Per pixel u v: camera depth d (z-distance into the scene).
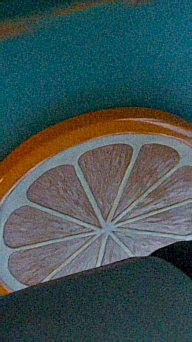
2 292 0.186
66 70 0.149
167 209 0.183
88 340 0.071
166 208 0.183
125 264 0.088
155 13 0.146
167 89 0.162
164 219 0.186
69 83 0.151
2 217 0.164
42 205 0.166
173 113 0.169
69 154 0.157
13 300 0.077
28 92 0.149
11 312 0.074
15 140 0.158
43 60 0.145
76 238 0.180
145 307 0.079
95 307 0.076
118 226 0.182
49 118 0.157
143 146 0.163
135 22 0.146
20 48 0.141
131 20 0.145
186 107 0.169
